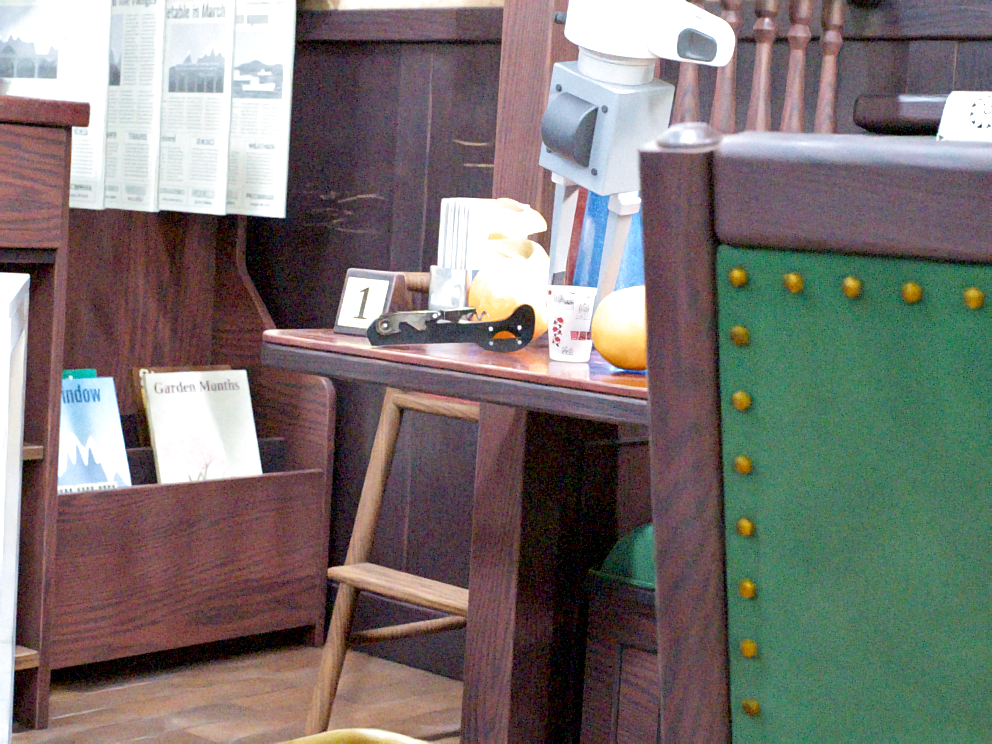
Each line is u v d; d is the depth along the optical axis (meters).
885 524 0.784
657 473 0.837
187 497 2.967
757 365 0.799
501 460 2.058
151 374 3.048
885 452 0.776
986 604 0.767
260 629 3.112
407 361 1.553
